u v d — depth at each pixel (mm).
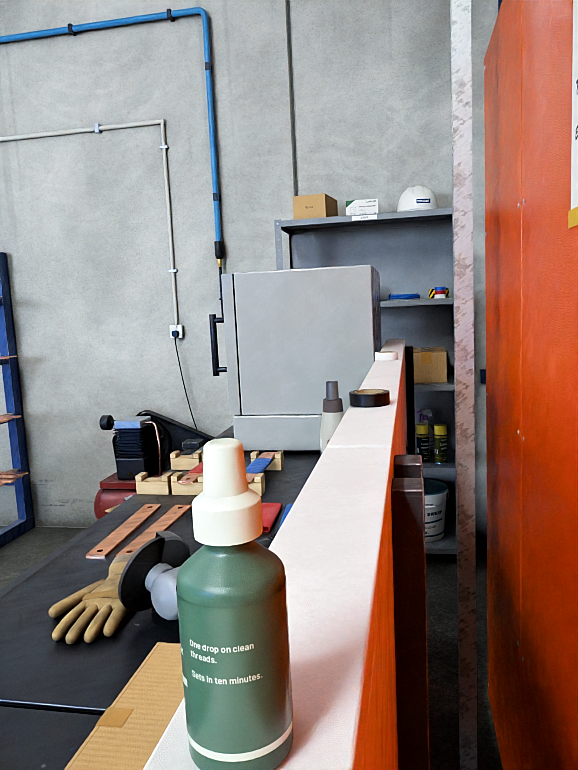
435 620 2606
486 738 1897
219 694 183
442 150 3224
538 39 1018
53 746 671
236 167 3443
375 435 668
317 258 3420
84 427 3846
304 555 357
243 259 3507
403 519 557
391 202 3309
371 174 3309
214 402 3658
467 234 1389
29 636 905
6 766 644
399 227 3313
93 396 3805
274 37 3309
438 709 2041
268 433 1922
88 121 3572
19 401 3873
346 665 247
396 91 3228
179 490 1561
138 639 882
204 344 3621
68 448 3888
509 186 1338
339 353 1845
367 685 252
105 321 3722
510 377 1381
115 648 861
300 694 230
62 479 3927
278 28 3299
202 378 3652
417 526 555
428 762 585
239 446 189
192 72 3418
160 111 3483
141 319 3675
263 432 1925
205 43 3329
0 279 3720
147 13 3422
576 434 835
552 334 963
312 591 312
